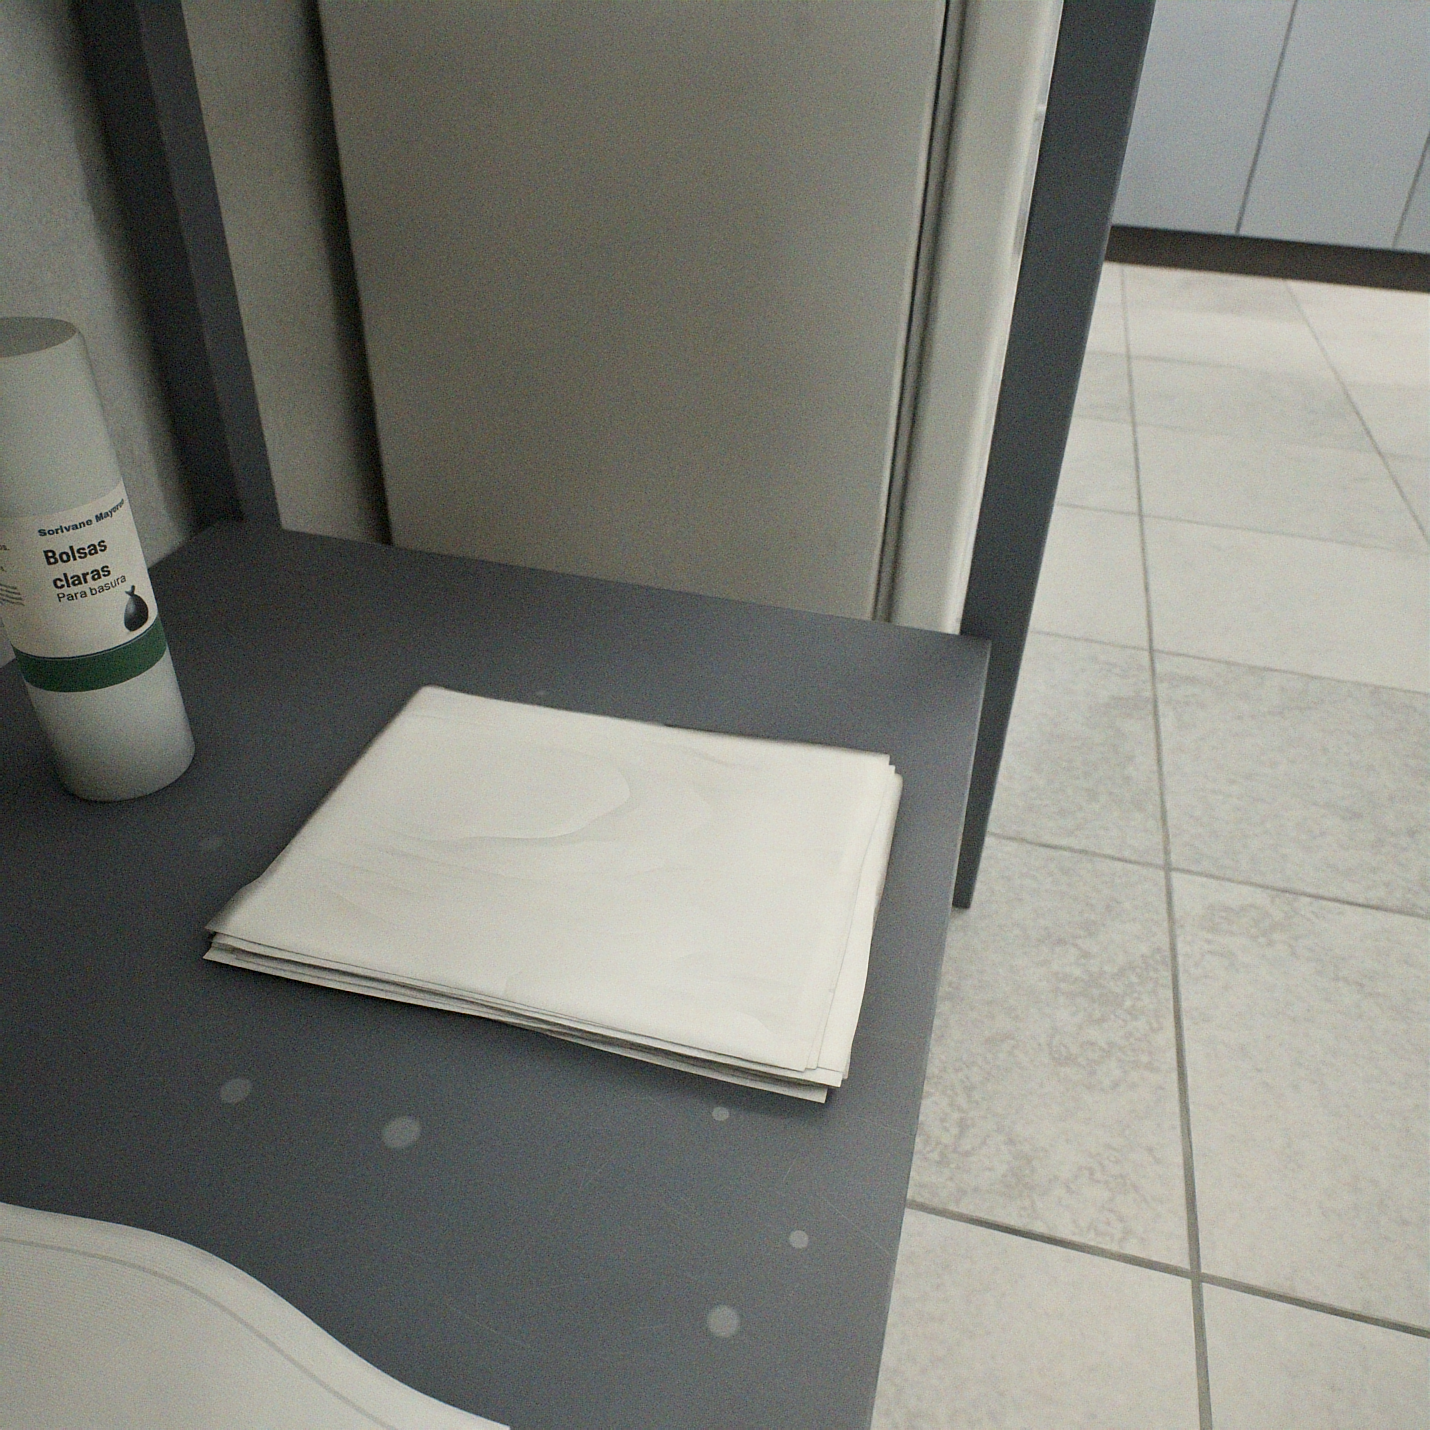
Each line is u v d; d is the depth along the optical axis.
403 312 0.916
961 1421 0.538
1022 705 1.042
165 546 0.804
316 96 0.878
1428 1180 0.651
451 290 0.896
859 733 0.614
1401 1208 0.636
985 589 0.685
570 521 0.979
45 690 0.513
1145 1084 0.701
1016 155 0.746
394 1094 0.418
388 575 0.744
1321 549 1.332
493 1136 0.405
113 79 0.656
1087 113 0.541
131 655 0.518
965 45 0.722
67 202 0.671
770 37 0.745
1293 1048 0.727
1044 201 0.566
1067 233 0.571
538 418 0.935
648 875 0.498
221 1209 0.378
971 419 0.845
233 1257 0.365
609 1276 0.364
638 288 0.857
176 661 0.652
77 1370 0.334
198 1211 0.378
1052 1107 0.686
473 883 0.491
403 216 0.874
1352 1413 0.545
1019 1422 0.539
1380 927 0.820
